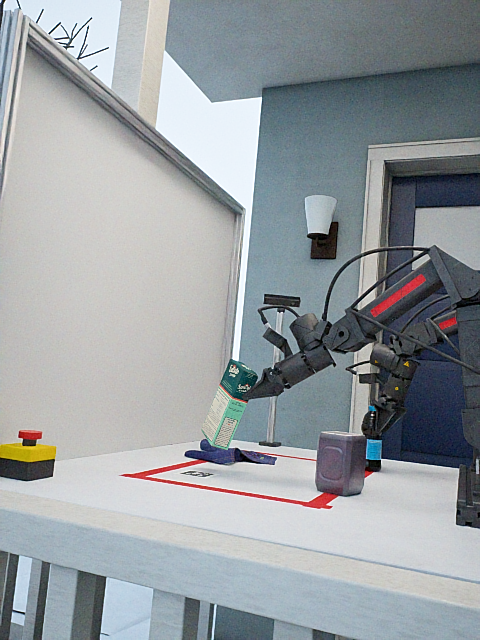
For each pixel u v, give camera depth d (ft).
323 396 7.902
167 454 4.868
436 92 7.884
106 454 4.553
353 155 8.203
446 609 1.313
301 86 8.650
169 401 5.538
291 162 8.545
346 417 7.748
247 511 2.974
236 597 1.497
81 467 3.853
